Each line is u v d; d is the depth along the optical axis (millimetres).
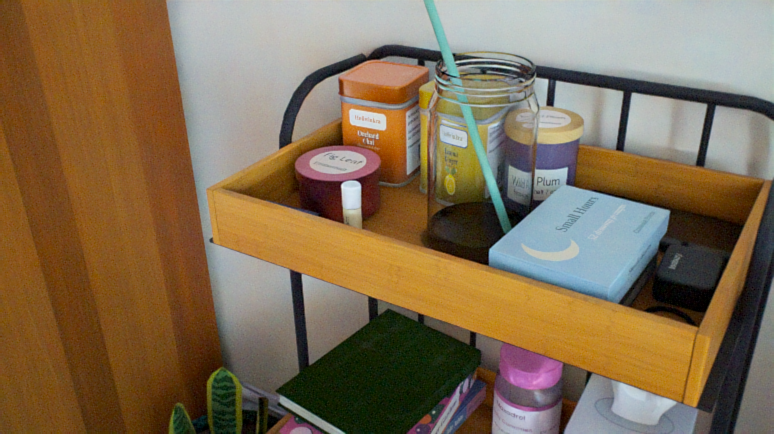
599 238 587
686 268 608
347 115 792
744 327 598
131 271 1077
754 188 691
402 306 621
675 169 722
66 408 1037
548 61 802
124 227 1047
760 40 687
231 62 1050
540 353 564
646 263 618
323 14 933
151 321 1134
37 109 893
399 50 848
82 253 997
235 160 1129
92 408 1076
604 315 521
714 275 598
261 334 1273
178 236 1140
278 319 1232
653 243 607
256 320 1264
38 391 991
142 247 1084
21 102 874
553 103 781
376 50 866
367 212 739
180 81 1122
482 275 563
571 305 532
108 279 1045
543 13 783
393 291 620
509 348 850
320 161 745
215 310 1316
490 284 563
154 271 1115
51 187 934
